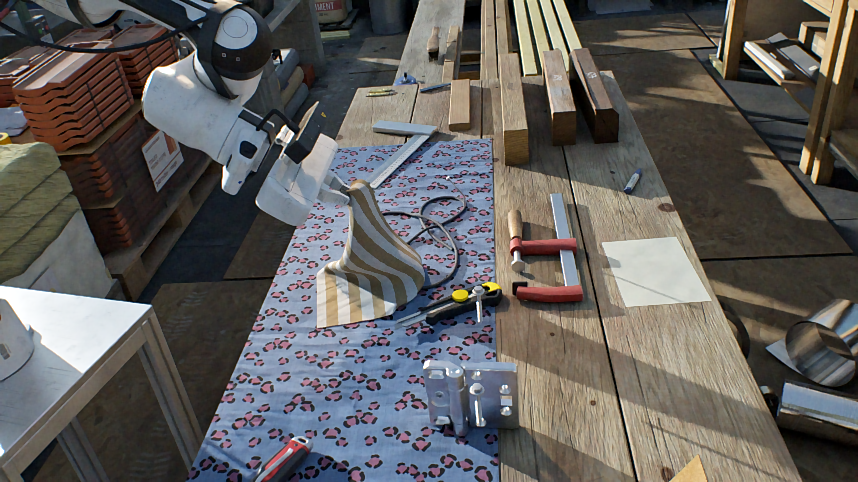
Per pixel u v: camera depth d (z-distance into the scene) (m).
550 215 1.268
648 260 1.119
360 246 1.059
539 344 0.974
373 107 1.816
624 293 1.053
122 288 2.609
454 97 1.771
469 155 1.513
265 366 0.990
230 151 0.963
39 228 2.154
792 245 2.540
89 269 2.371
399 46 5.140
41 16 3.858
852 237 2.562
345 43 5.372
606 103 1.483
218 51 0.897
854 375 1.863
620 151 1.460
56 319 1.269
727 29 3.897
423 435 0.853
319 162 1.034
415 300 1.088
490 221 1.269
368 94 1.894
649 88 3.966
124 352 1.222
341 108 4.169
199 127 0.951
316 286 1.146
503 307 1.053
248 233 3.001
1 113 2.773
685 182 3.010
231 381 0.970
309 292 1.134
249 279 2.713
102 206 2.561
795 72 3.454
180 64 0.981
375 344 1.007
